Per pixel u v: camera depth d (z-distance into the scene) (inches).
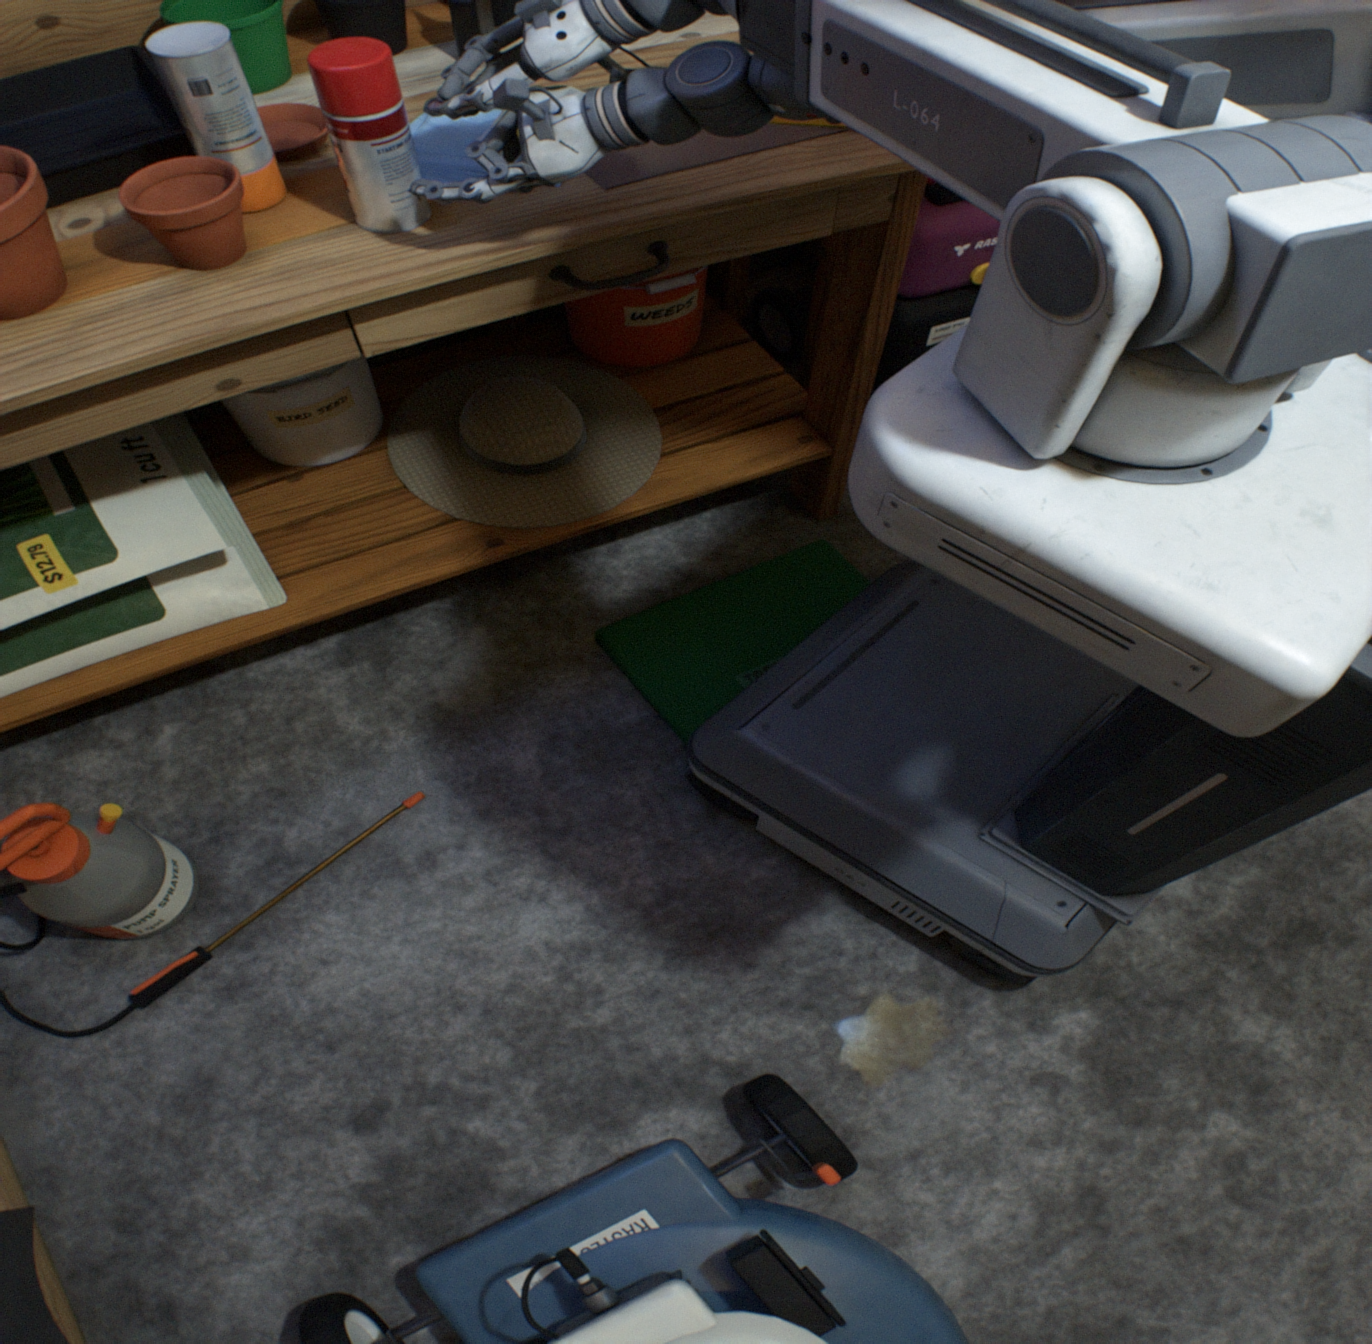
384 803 61.66
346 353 41.16
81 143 41.59
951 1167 51.92
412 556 60.07
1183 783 36.43
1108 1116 53.25
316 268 37.38
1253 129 16.51
